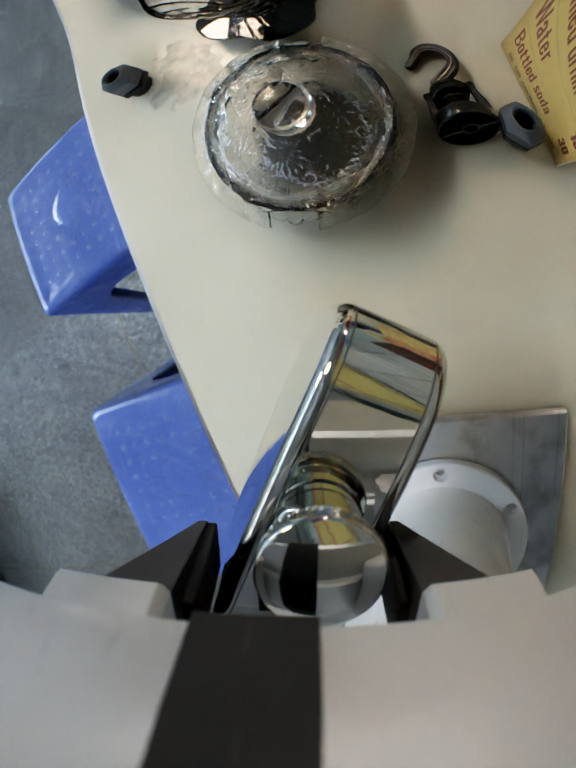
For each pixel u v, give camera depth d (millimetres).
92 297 749
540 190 239
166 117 303
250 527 84
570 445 272
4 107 1194
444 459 291
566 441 264
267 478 83
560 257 246
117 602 58
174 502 722
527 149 218
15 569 1771
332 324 84
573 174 225
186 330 341
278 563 65
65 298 696
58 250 680
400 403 78
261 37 245
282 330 318
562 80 170
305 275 303
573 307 251
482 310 273
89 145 617
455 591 59
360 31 241
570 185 229
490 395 284
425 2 215
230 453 355
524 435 272
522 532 277
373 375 78
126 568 74
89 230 652
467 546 223
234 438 350
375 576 65
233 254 315
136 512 752
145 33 285
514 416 272
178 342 345
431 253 275
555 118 195
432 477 289
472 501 270
